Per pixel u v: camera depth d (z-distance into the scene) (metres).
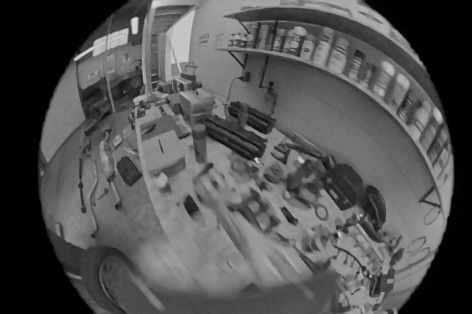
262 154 0.715
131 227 0.944
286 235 0.474
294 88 0.758
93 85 1.517
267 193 0.597
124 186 1.214
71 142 1.234
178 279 0.051
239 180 0.619
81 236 0.469
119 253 0.555
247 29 0.612
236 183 0.605
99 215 0.827
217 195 0.158
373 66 0.214
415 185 0.271
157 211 0.437
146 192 1.263
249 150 0.667
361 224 0.507
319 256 0.417
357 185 0.509
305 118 0.821
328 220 0.543
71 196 0.642
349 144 0.645
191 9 0.662
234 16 0.461
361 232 0.415
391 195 0.463
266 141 0.681
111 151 1.506
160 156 0.498
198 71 1.522
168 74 3.002
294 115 0.877
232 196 0.556
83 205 0.703
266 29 0.433
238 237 0.140
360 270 0.343
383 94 0.236
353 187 0.496
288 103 0.862
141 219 1.045
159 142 0.511
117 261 0.503
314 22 0.292
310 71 0.599
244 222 0.143
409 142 0.271
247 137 0.667
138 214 1.067
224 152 0.728
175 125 0.835
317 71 0.565
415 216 0.255
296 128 0.919
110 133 1.809
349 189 0.519
